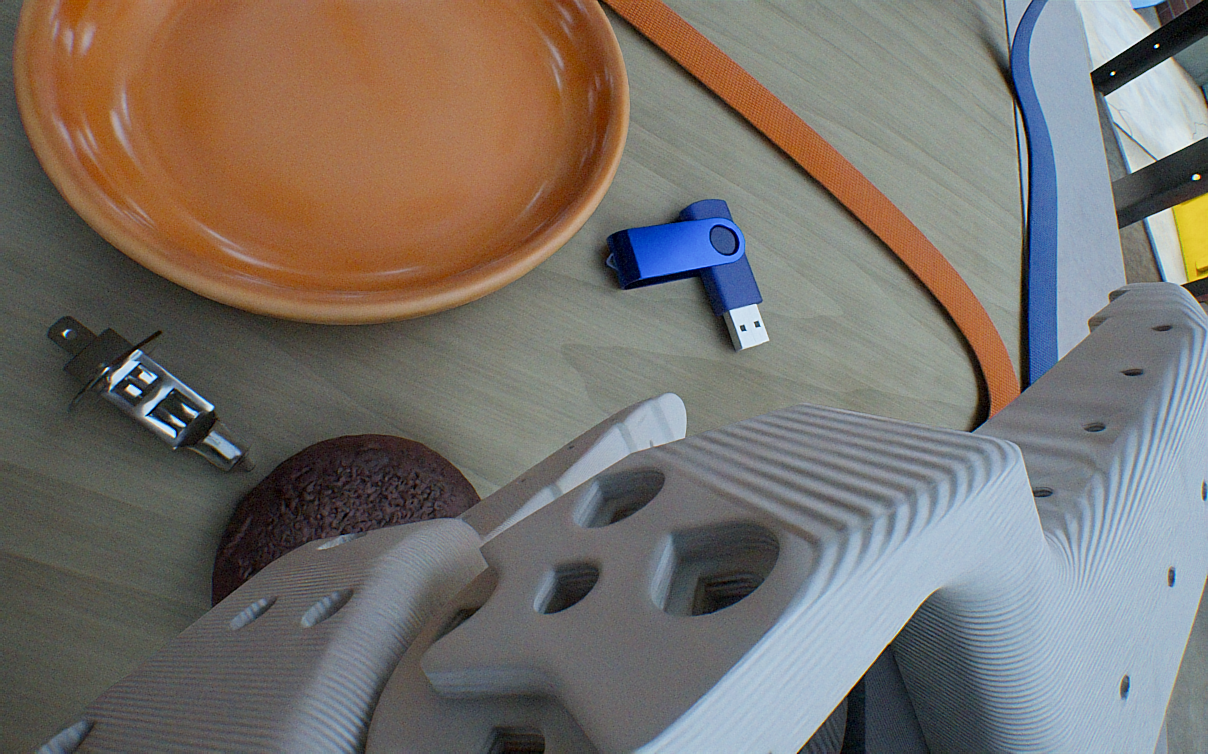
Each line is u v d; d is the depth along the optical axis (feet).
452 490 0.434
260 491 0.383
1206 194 5.864
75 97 0.410
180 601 0.385
